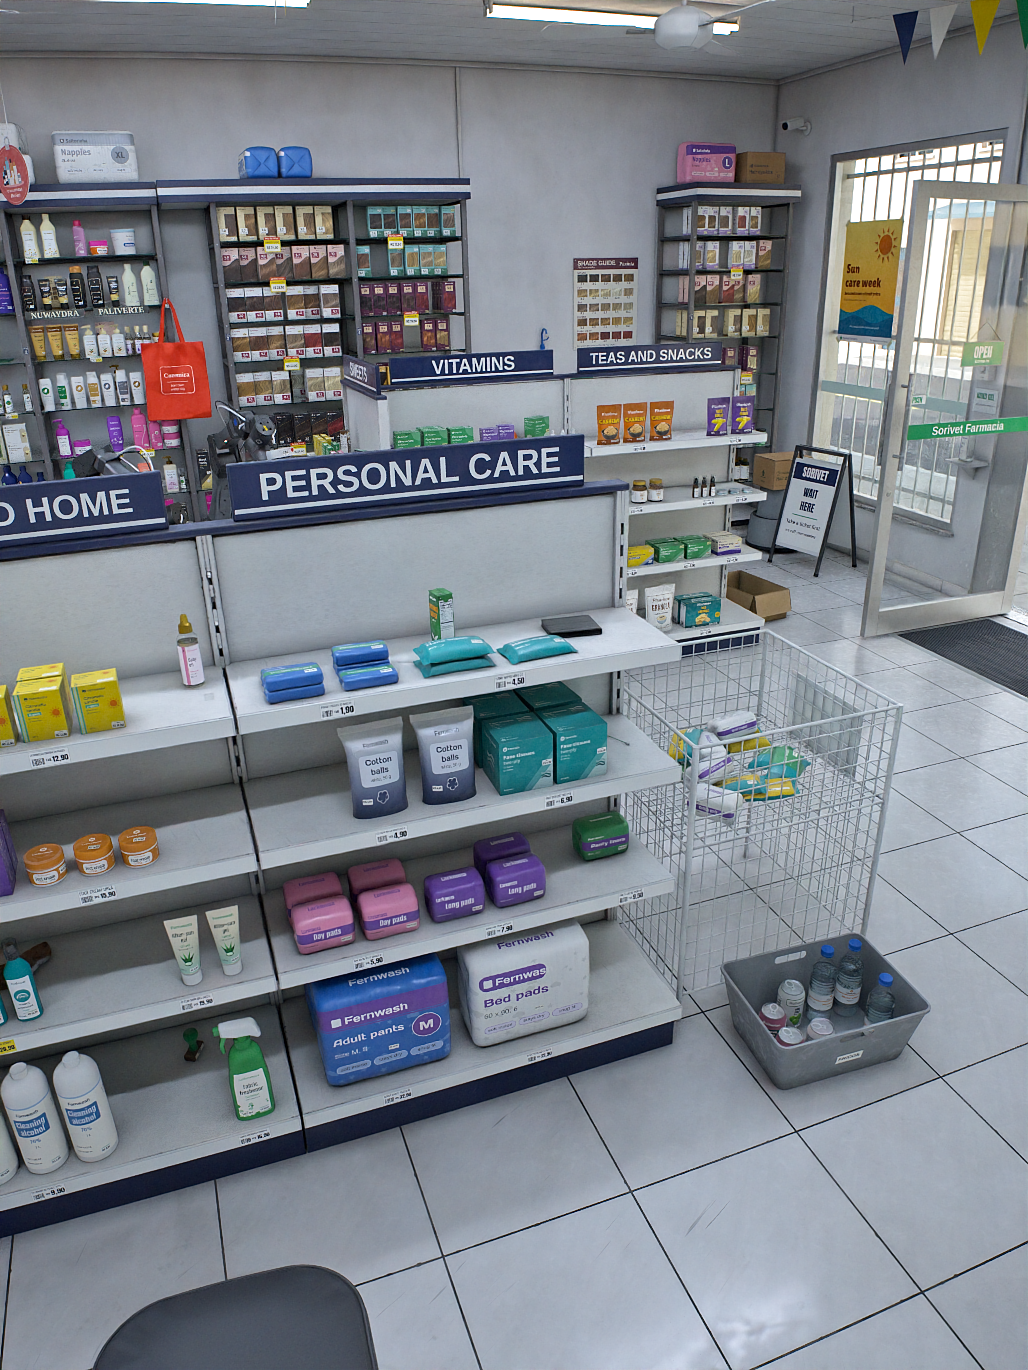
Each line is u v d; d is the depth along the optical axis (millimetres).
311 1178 1987
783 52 5200
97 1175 1831
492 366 4101
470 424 4162
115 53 4742
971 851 3042
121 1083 2040
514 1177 1982
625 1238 1845
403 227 5171
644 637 2002
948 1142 2023
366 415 3938
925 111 4941
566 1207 1912
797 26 4620
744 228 5854
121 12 4047
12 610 1743
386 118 5320
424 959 2036
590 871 2195
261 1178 1987
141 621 1834
